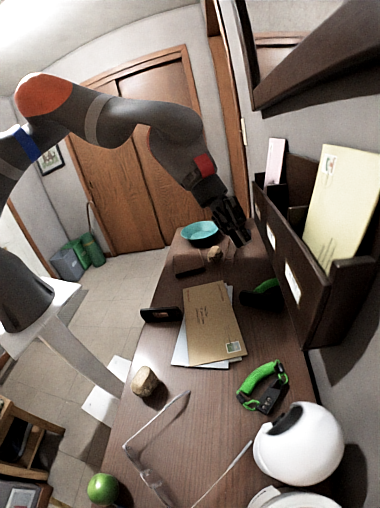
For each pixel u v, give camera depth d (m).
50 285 0.645
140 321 1.535
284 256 0.272
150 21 1.000
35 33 0.694
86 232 2.389
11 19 0.462
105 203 2.144
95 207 2.018
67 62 1.195
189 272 0.567
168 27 1.036
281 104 0.279
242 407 0.260
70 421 0.900
